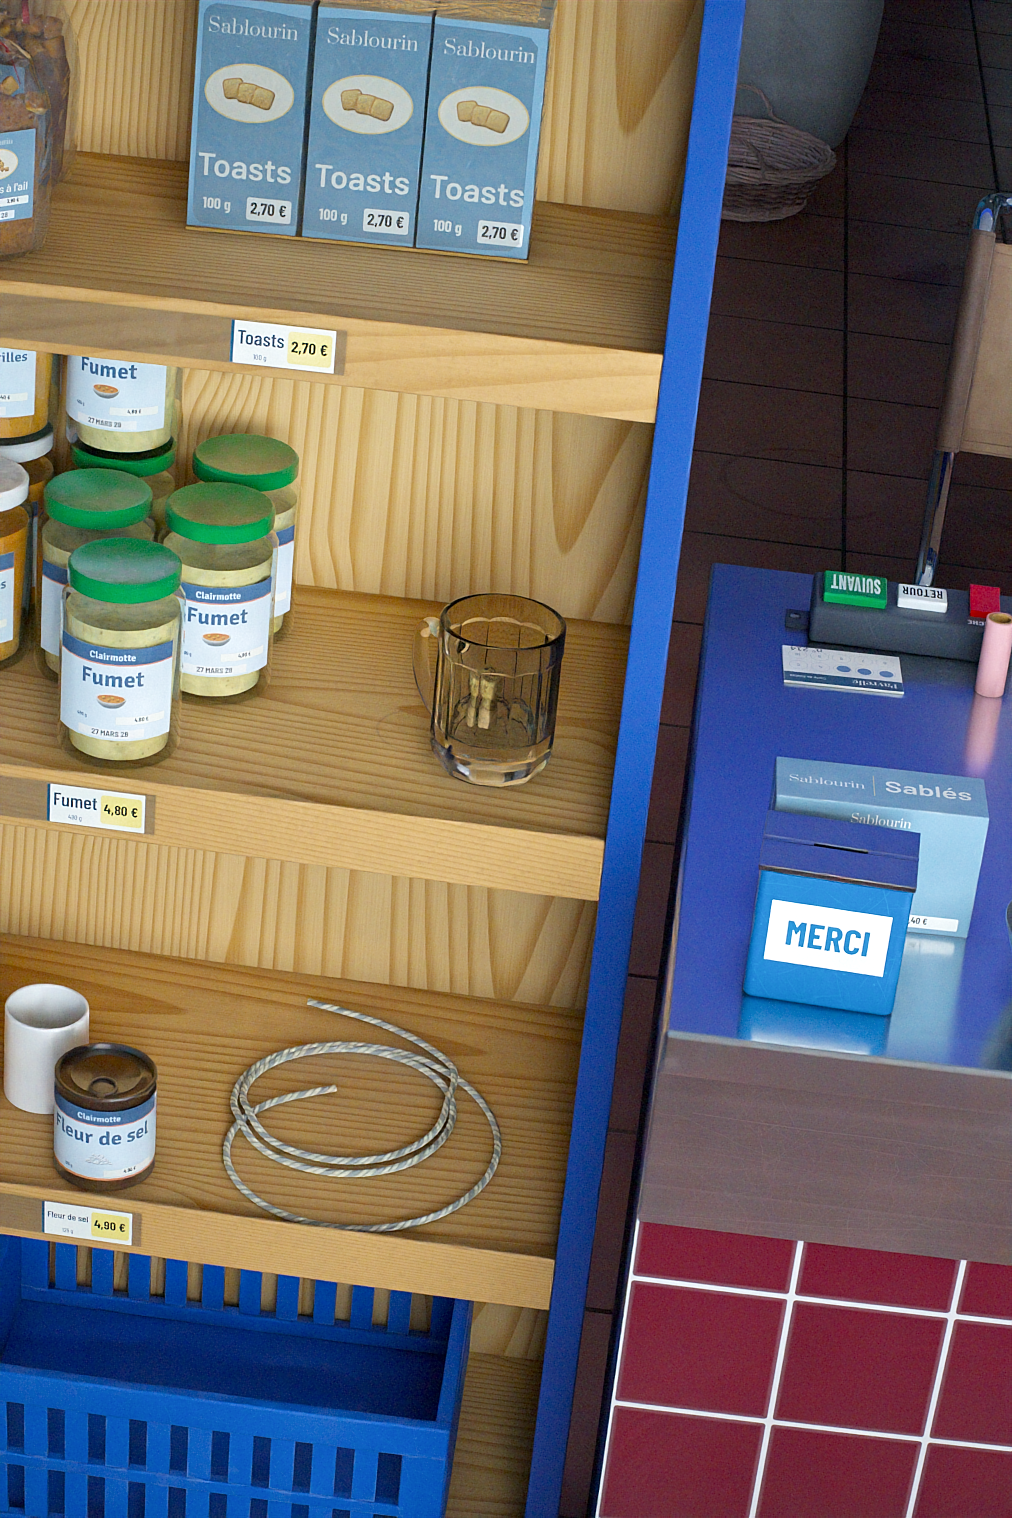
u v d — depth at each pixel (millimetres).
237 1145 2341
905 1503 2004
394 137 2082
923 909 1947
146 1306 2698
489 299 2053
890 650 2294
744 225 5811
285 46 2056
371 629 2339
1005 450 3330
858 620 2285
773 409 5032
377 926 2529
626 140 2212
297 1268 2261
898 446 4949
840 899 1835
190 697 2221
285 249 2102
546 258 2132
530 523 2355
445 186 2096
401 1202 2299
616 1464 2009
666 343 1959
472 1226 2282
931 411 5092
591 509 2346
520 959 2531
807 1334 1946
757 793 2092
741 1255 1923
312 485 2357
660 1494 2018
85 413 2217
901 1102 1843
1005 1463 1981
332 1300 2683
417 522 2363
